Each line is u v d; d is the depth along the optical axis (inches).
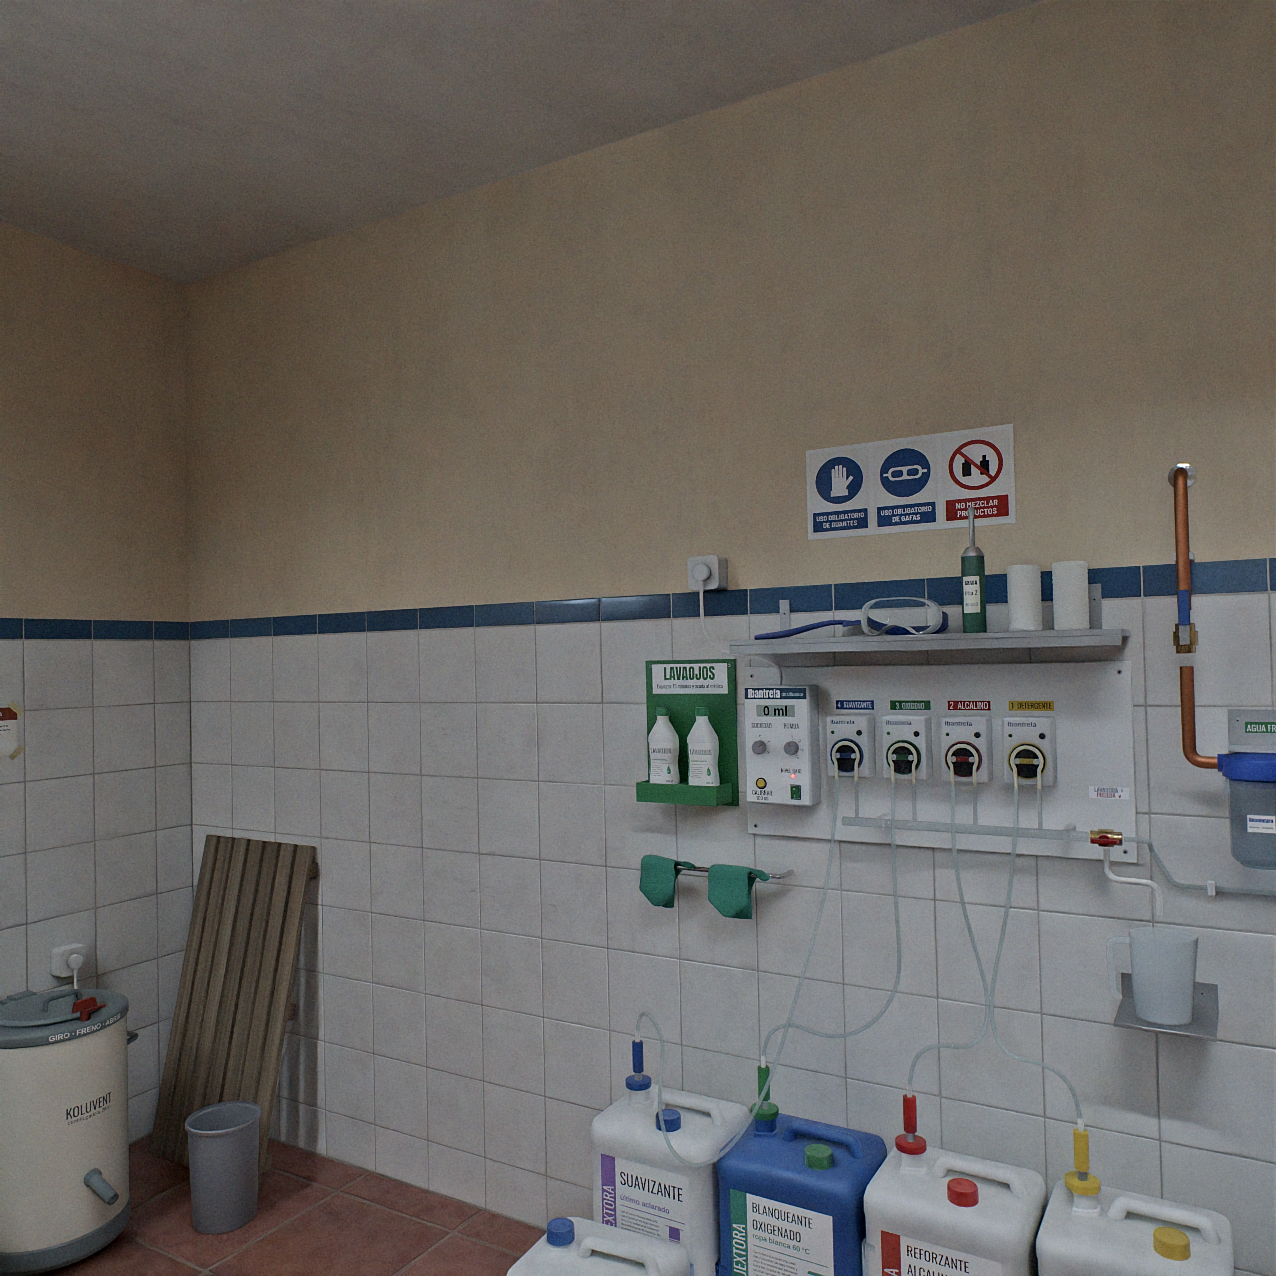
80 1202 97.49
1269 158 71.61
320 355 120.66
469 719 108.63
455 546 109.76
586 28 81.47
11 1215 95.07
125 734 125.00
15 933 113.19
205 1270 97.61
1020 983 79.83
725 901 89.14
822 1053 88.14
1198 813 73.61
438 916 110.71
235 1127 104.09
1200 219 73.77
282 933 118.76
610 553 99.60
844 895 87.20
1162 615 74.88
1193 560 72.39
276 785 124.17
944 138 83.23
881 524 85.60
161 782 128.94
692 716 94.58
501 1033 106.16
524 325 105.16
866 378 86.48
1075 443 77.99
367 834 116.25
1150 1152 75.08
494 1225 104.08
